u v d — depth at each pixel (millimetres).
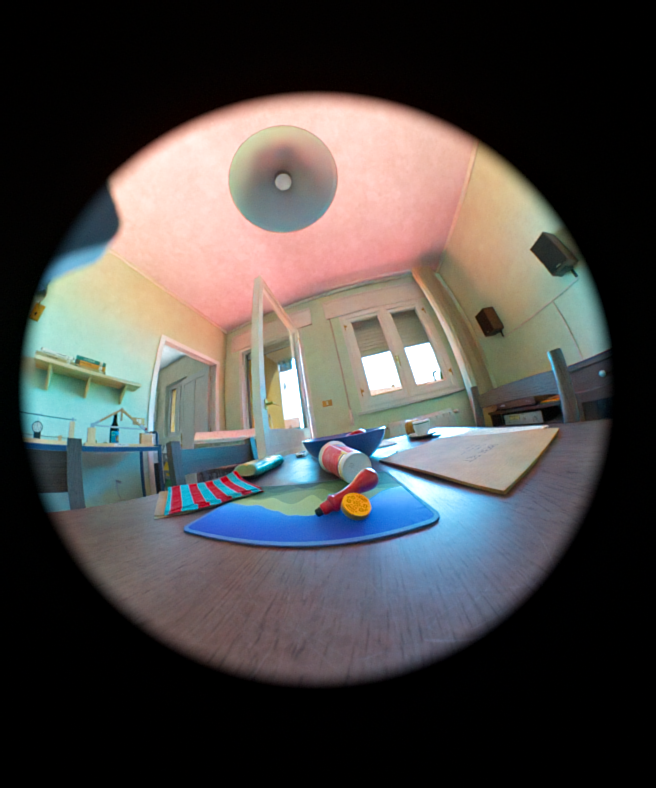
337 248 1539
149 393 1212
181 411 2316
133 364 1074
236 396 2257
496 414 1087
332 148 566
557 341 540
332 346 2012
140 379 1135
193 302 1819
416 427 516
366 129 404
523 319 813
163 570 55
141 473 906
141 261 999
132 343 1069
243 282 1774
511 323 961
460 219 976
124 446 641
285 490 247
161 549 76
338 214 1149
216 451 500
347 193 946
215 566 72
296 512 162
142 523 106
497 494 85
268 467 414
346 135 463
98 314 720
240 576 67
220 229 1073
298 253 1547
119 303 907
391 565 65
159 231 835
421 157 540
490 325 1116
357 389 1811
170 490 221
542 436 117
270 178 358
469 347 1303
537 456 91
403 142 455
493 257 865
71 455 112
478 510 81
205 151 408
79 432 541
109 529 73
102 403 758
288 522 140
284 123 357
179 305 1668
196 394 2258
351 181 836
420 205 988
